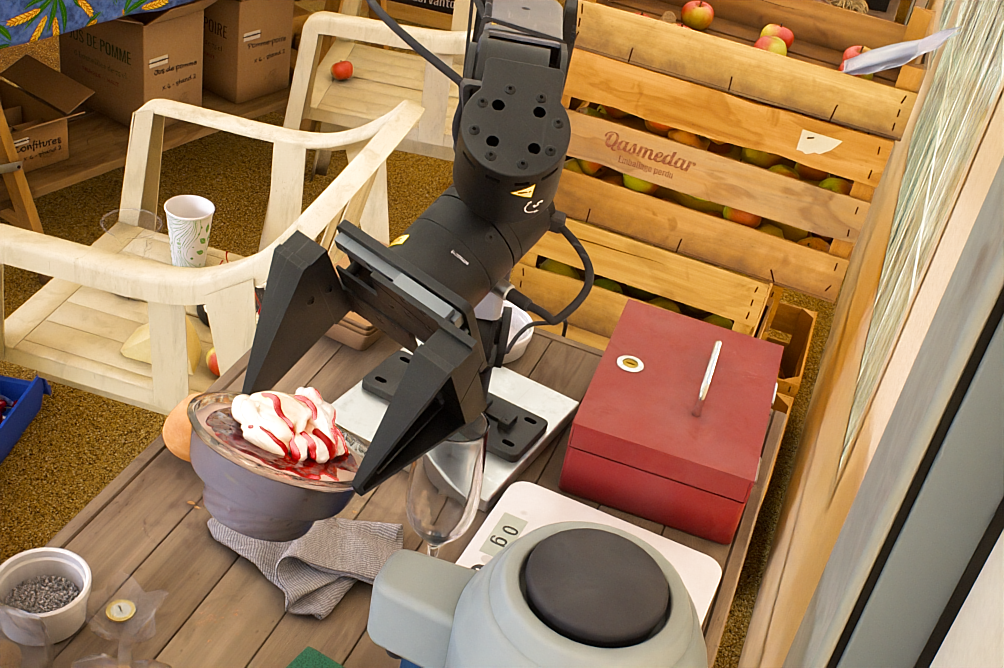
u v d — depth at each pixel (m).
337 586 1.051
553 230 0.753
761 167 1.865
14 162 2.383
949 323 0.569
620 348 1.290
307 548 1.058
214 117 2.002
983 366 0.525
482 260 0.711
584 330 2.025
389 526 1.118
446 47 2.450
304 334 0.735
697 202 1.918
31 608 0.981
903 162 2.342
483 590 0.668
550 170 0.654
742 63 1.717
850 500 1.284
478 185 0.668
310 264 0.702
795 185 1.774
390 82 2.791
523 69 0.670
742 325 1.918
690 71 1.747
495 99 0.661
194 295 1.579
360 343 1.338
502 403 1.278
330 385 1.298
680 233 1.876
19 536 2.055
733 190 1.811
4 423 2.126
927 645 0.606
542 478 1.232
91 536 1.068
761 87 1.725
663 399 1.227
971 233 0.601
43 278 2.626
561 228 0.750
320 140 1.967
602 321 1.998
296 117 2.554
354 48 2.917
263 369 0.720
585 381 1.382
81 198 2.965
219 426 0.706
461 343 0.666
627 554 0.678
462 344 0.665
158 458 1.163
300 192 2.009
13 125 2.697
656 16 1.946
